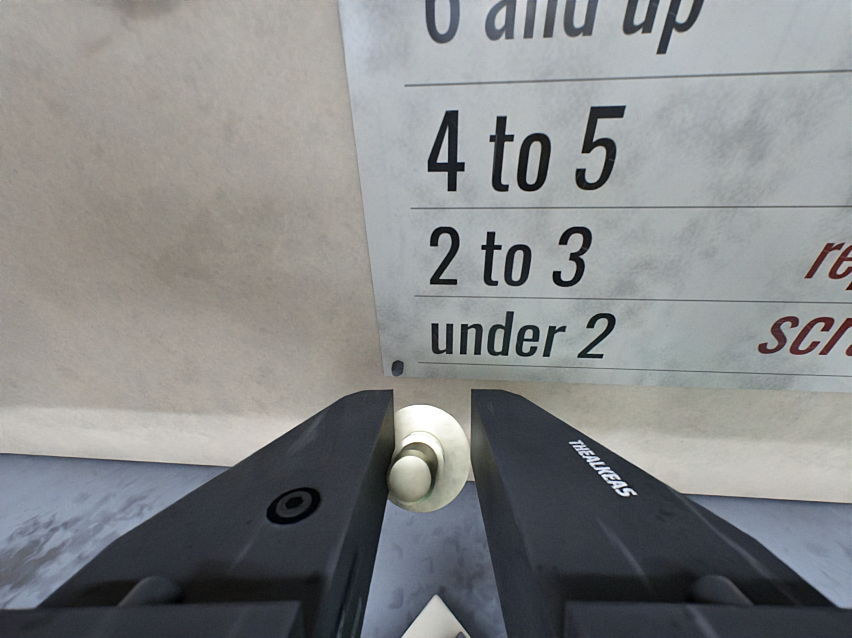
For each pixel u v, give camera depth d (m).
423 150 0.119
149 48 0.110
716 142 0.111
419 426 0.106
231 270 0.154
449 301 0.152
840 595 0.171
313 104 0.115
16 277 0.165
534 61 0.103
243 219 0.140
